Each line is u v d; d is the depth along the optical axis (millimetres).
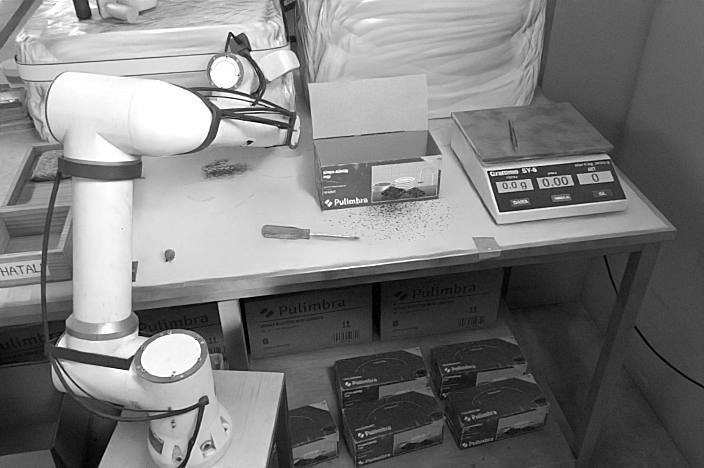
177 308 2002
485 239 1357
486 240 1355
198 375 1056
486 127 1527
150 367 1052
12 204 1455
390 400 1884
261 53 1632
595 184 1417
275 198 1493
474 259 1332
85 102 981
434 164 1427
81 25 1630
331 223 1412
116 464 1155
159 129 971
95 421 1977
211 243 1361
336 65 1645
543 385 2086
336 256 1321
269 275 1275
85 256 1049
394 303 2129
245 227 1405
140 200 1494
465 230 1386
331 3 1561
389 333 2205
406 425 1815
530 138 1482
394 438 1814
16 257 1221
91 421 1959
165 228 1405
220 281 1263
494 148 1448
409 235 1374
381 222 1413
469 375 1980
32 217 1357
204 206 1471
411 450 1872
